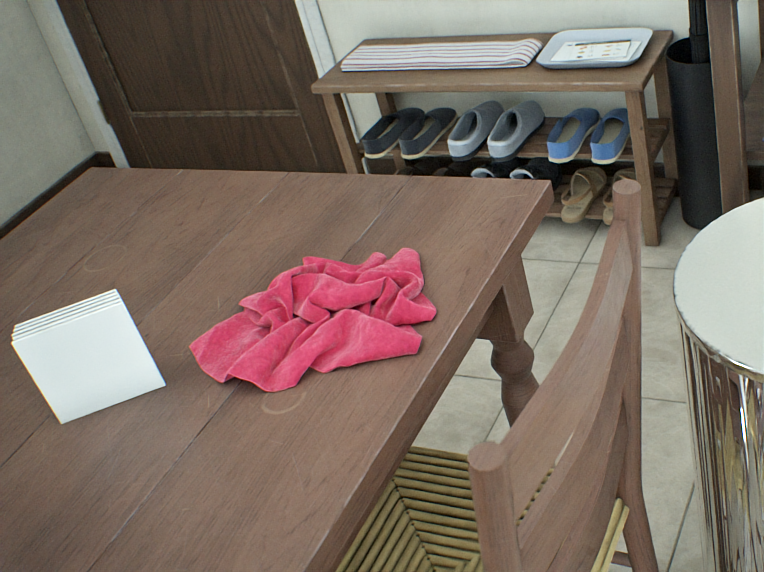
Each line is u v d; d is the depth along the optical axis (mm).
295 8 2714
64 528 904
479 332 1256
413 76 2408
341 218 1295
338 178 1391
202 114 3106
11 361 1159
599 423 920
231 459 945
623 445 1098
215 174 1479
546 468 774
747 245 1152
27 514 929
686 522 1722
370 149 2558
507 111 2478
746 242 1157
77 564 863
